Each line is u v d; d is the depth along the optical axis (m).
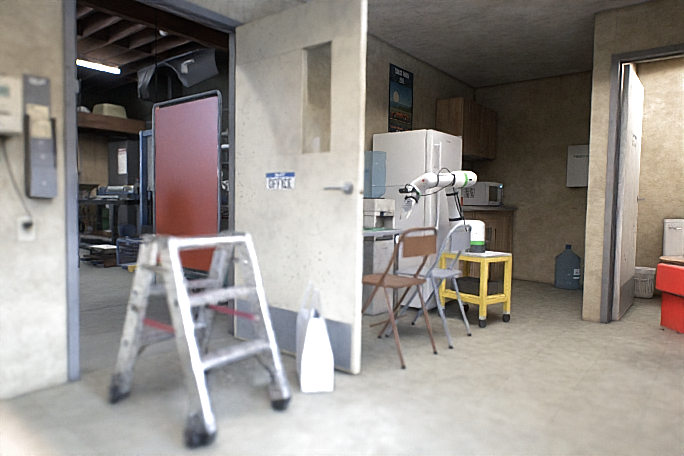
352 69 2.410
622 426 1.943
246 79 2.936
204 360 1.821
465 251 3.696
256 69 2.875
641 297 4.690
